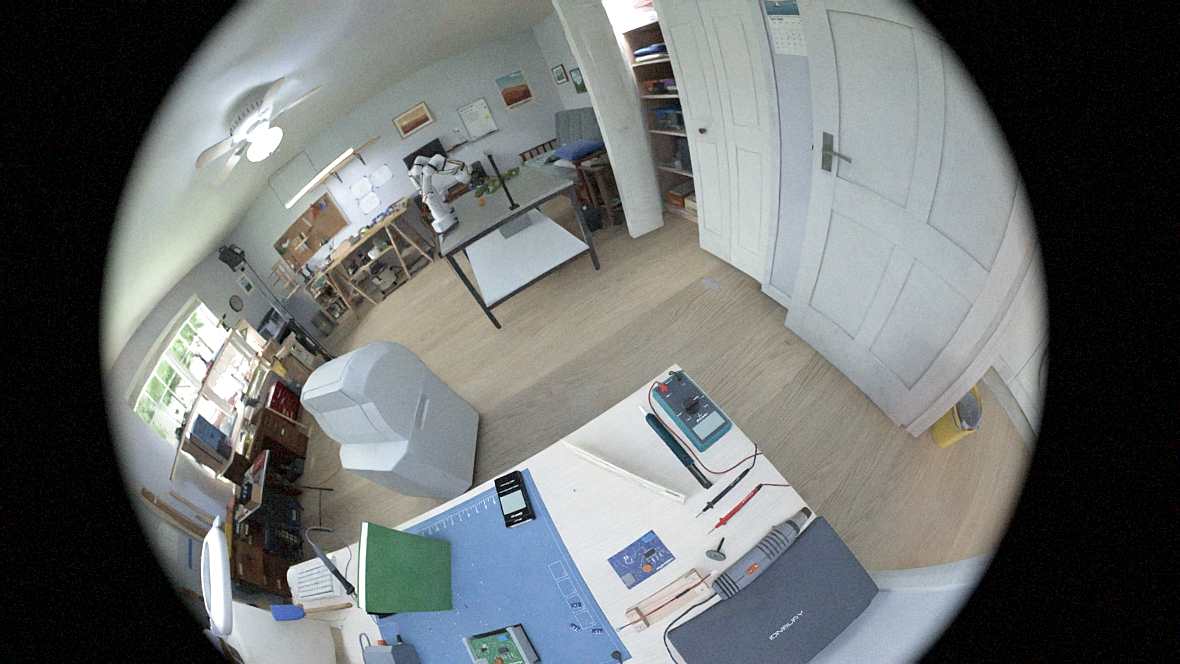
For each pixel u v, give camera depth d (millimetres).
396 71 1923
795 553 293
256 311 2518
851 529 637
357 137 2518
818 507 778
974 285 258
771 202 1146
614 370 1590
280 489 1497
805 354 1230
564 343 1838
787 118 768
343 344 3087
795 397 1124
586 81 1427
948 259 345
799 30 401
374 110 2415
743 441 486
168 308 852
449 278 3014
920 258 465
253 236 2291
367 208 3162
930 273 446
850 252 780
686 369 1445
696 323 1608
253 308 2465
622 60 1337
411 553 401
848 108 441
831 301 994
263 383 2247
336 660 242
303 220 2687
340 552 533
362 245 3412
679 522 434
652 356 1567
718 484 453
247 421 1599
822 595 216
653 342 1625
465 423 1410
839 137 549
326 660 199
